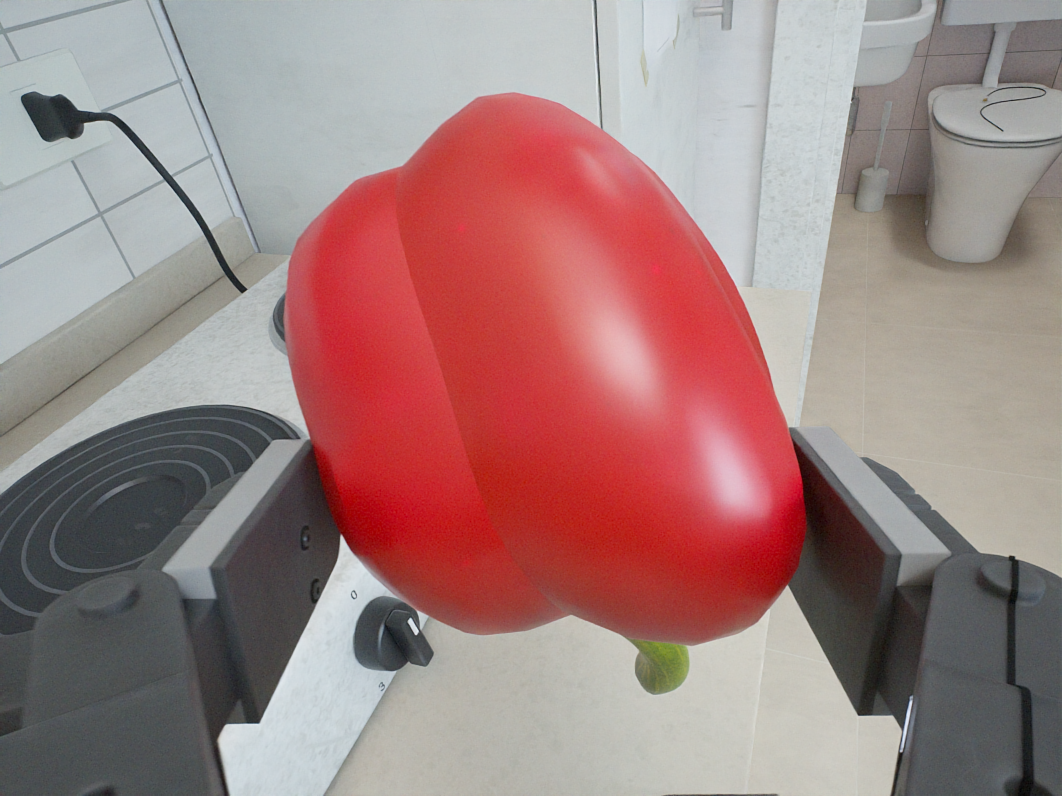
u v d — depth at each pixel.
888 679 0.077
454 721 0.342
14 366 0.581
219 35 0.681
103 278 0.661
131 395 0.466
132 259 0.686
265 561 0.086
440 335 0.090
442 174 0.094
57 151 0.598
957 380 1.869
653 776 0.311
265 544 0.086
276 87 0.695
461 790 0.316
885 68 1.584
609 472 0.081
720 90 0.905
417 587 0.095
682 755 0.317
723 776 0.308
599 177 0.090
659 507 0.080
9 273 0.584
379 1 0.606
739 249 1.028
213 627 0.076
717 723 0.326
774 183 0.941
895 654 0.075
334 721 0.314
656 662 0.126
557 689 0.348
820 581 0.092
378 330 0.093
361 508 0.093
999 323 2.043
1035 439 1.670
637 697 0.340
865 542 0.078
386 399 0.091
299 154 0.735
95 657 0.061
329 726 0.311
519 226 0.087
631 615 0.087
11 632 0.309
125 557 0.336
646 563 0.082
